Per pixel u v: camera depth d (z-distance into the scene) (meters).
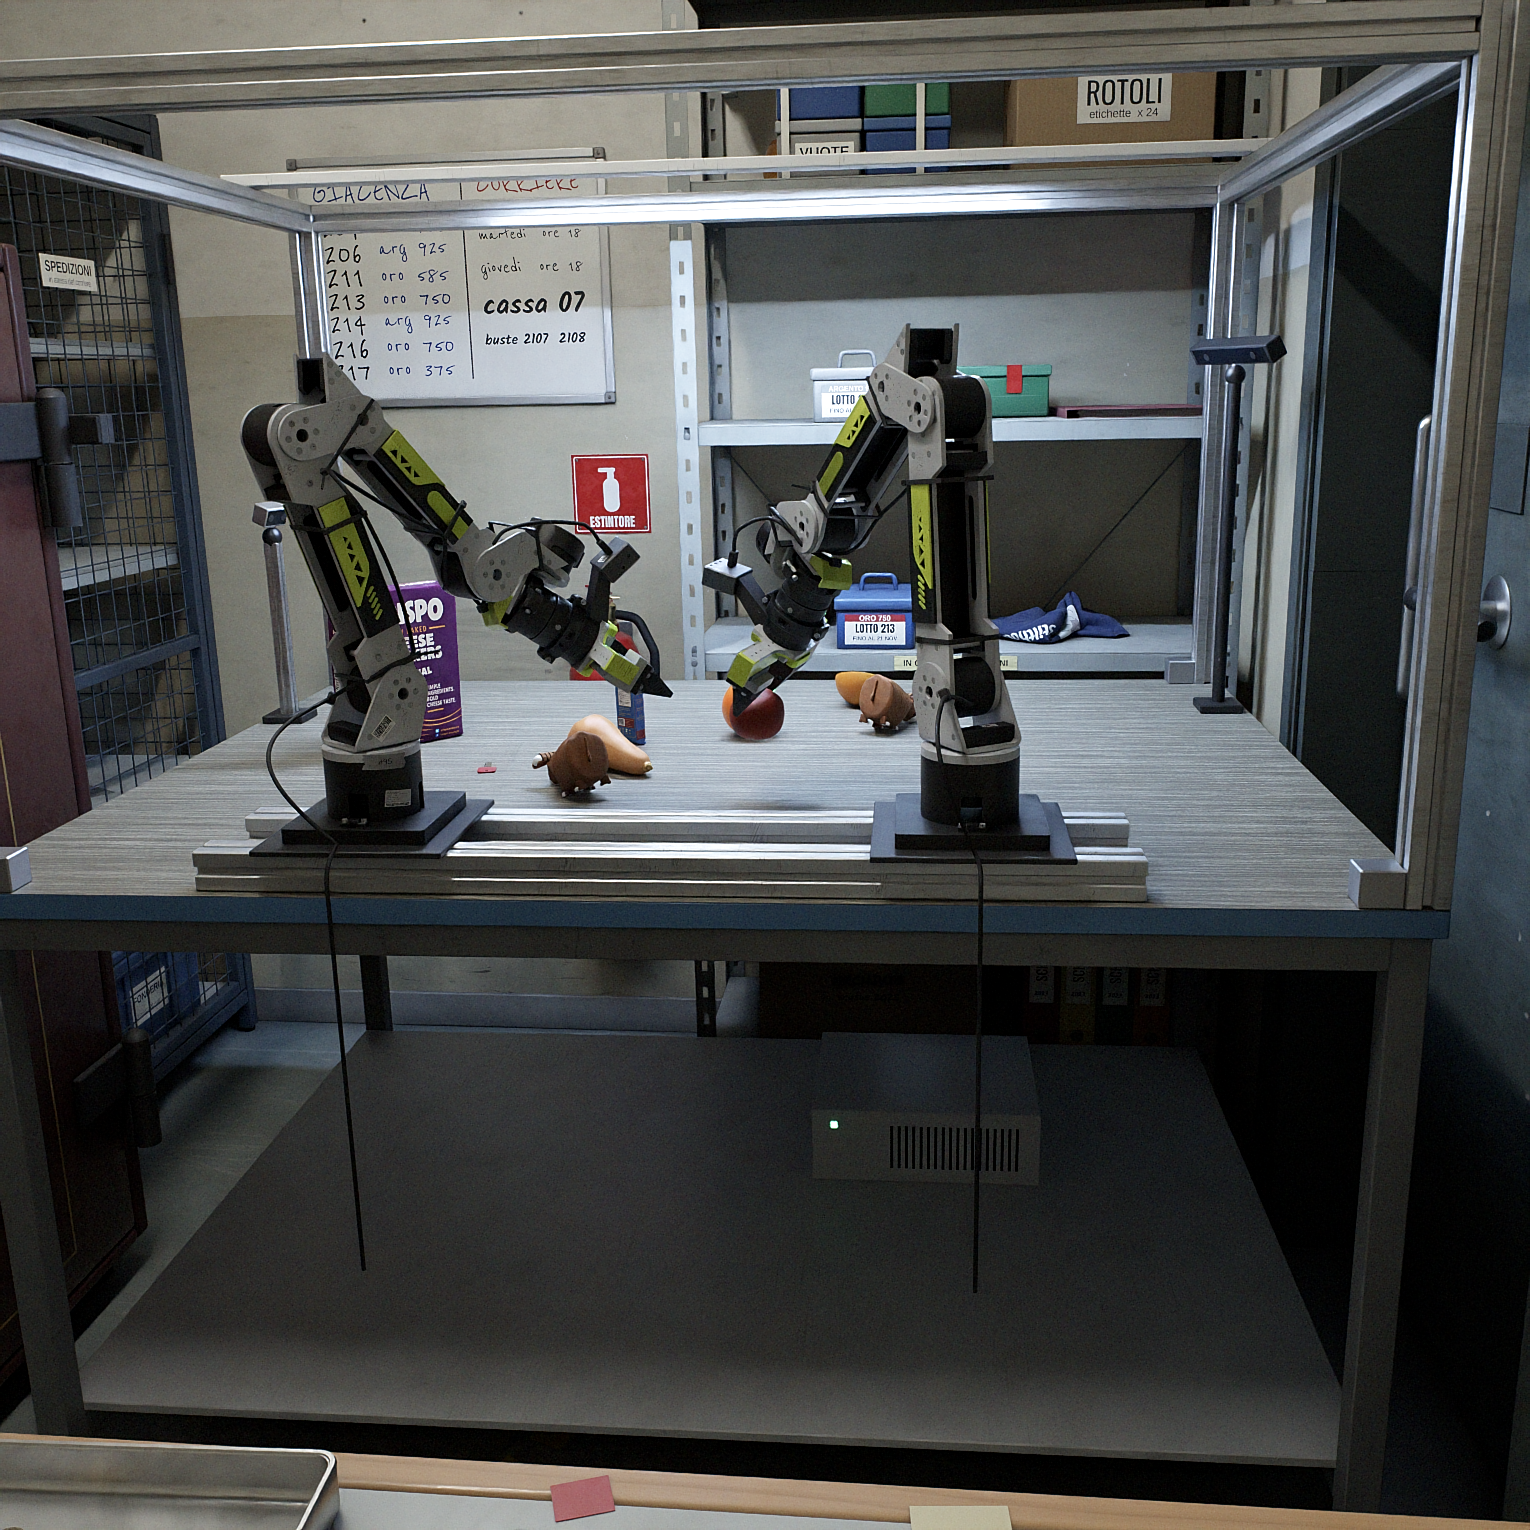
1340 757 2.096
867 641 2.477
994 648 1.401
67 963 2.070
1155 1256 1.869
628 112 2.680
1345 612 2.048
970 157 1.958
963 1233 1.929
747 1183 2.060
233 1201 2.042
